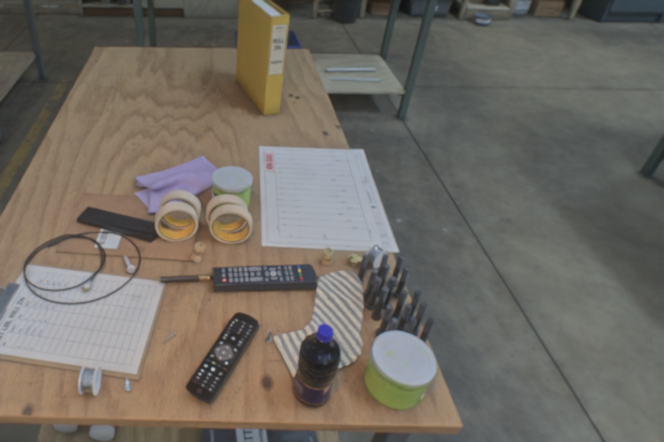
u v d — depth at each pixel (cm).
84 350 85.9
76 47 424.5
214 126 150.9
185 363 84.3
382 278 93.6
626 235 229.4
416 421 76.0
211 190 124.4
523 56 409.4
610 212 243.2
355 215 116.2
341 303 93.2
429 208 245.7
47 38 442.5
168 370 83.2
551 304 196.2
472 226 234.6
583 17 494.3
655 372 171.6
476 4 488.8
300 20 484.8
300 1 530.1
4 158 282.5
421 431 76.6
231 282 96.1
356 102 340.4
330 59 351.2
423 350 77.4
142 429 132.6
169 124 151.9
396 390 74.6
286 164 133.8
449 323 188.7
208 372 80.2
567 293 200.8
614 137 302.3
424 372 74.4
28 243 108.5
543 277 208.0
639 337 183.4
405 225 235.2
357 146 293.4
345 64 343.9
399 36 448.2
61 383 81.3
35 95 348.7
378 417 76.5
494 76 376.3
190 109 160.0
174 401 78.7
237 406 78.0
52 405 78.2
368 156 284.5
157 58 195.2
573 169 273.8
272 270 98.2
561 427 155.9
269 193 123.0
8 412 77.3
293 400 78.8
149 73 183.3
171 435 131.3
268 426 76.8
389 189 258.6
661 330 186.0
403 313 85.6
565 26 471.7
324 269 102.2
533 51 418.6
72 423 77.8
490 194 255.1
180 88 172.8
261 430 126.9
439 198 252.3
